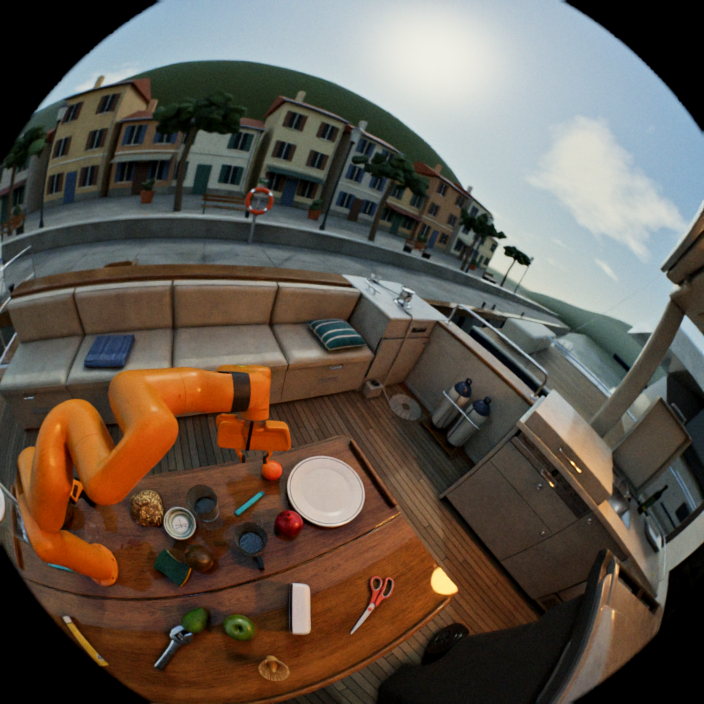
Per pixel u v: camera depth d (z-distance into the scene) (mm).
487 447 1892
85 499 288
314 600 420
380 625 392
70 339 852
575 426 1080
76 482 263
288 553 513
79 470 149
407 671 457
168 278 1306
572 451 875
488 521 1248
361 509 701
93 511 303
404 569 559
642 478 795
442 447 2045
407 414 2244
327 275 2203
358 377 2145
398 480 1635
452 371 2162
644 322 2677
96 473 158
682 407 1421
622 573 240
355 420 1992
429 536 1310
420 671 419
